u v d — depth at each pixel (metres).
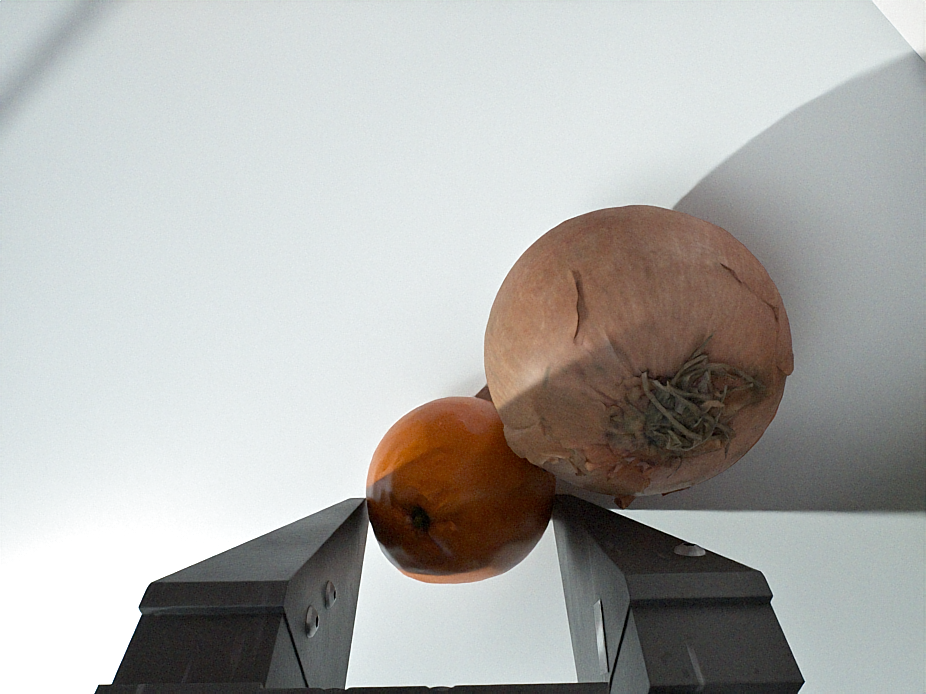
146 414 0.275
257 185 0.245
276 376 0.249
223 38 0.245
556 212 0.205
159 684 0.097
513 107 0.207
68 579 0.301
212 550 0.268
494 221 0.212
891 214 0.172
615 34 0.194
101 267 0.277
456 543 0.171
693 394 0.130
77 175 0.278
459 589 0.228
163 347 0.268
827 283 0.179
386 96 0.222
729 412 0.135
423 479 0.173
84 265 0.281
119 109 0.266
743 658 0.103
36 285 0.293
